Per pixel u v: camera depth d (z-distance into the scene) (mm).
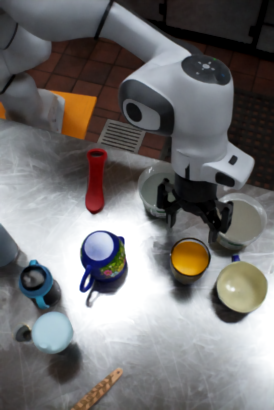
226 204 734
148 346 893
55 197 1053
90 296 943
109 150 1110
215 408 835
